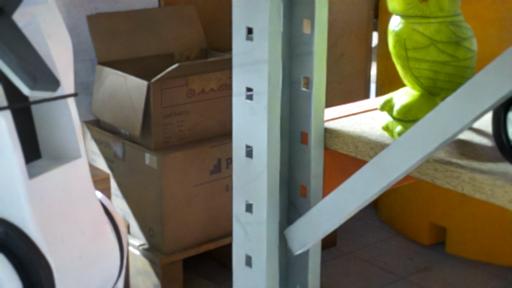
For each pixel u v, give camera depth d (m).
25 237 0.844
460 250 2.384
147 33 2.272
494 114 0.648
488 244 2.337
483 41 2.208
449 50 0.687
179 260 2.082
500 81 0.552
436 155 0.677
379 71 2.601
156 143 2.026
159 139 2.029
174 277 2.081
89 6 2.266
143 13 2.282
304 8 0.734
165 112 2.022
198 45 2.354
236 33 0.709
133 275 2.156
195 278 2.247
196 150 2.057
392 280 2.248
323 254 2.398
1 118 0.822
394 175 0.638
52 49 0.900
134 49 2.237
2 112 0.823
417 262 2.355
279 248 0.805
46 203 0.863
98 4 2.282
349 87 2.774
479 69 2.231
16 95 0.910
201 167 2.078
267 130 0.702
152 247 2.101
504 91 0.552
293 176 0.785
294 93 0.763
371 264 2.340
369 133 0.732
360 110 0.800
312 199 0.756
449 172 0.652
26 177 0.841
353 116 0.783
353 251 2.419
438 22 0.681
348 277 2.262
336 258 2.374
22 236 0.842
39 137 0.935
